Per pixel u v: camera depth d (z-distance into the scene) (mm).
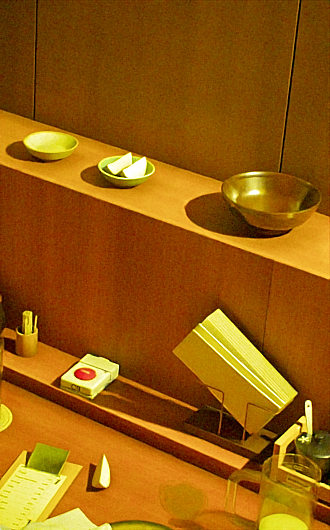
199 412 2003
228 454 1940
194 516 1849
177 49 2049
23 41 2216
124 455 1966
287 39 1935
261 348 1931
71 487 1888
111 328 2084
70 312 2121
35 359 2135
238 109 2026
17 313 2190
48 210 2068
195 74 2047
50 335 2166
